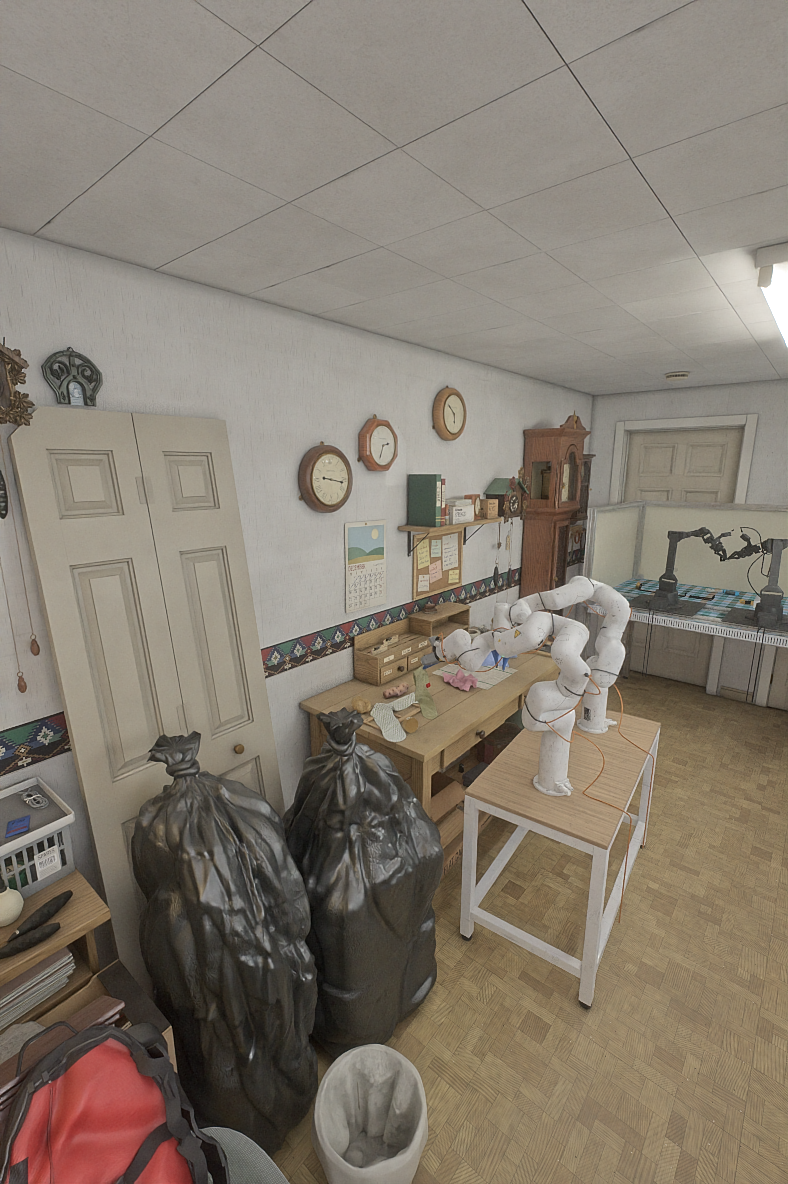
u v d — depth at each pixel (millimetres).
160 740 1357
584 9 651
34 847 1242
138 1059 714
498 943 1920
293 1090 1326
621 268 1502
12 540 1342
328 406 2085
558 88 786
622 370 3094
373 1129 1309
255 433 1846
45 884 1274
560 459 3262
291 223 1218
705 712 3717
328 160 970
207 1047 1213
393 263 1459
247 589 1776
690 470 3943
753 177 1031
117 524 1457
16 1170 598
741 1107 1426
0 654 1358
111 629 1447
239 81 771
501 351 2577
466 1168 1304
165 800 1320
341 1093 1294
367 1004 1479
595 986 1760
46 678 1449
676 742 3314
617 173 1014
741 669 3858
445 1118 1404
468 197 1106
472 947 1904
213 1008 1202
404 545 2592
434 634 2725
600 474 4258
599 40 698
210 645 1674
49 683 1456
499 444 3160
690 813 2636
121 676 1467
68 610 1365
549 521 3422
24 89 785
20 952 1104
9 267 1257
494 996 1728
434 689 2307
